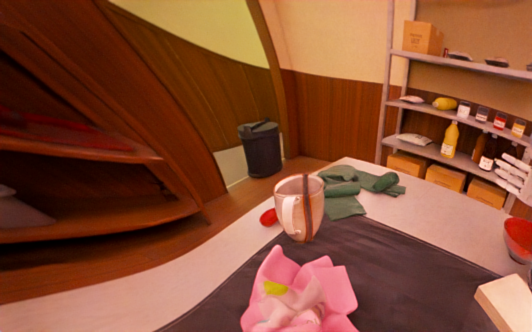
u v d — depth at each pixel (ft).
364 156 7.927
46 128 4.004
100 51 4.431
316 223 1.286
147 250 4.592
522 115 4.907
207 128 8.439
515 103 4.813
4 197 3.784
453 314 1.187
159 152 4.168
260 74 9.303
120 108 3.833
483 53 4.523
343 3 5.193
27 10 4.147
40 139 3.711
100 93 3.728
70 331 0.865
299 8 5.709
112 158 3.899
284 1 5.817
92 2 4.377
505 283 1.288
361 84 6.127
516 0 4.076
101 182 4.689
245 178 7.442
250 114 9.559
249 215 1.522
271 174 7.625
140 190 4.995
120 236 4.780
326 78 6.409
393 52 4.338
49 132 3.939
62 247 4.411
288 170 8.002
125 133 4.681
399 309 1.167
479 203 2.013
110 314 0.912
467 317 1.184
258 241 1.354
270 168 7.436
